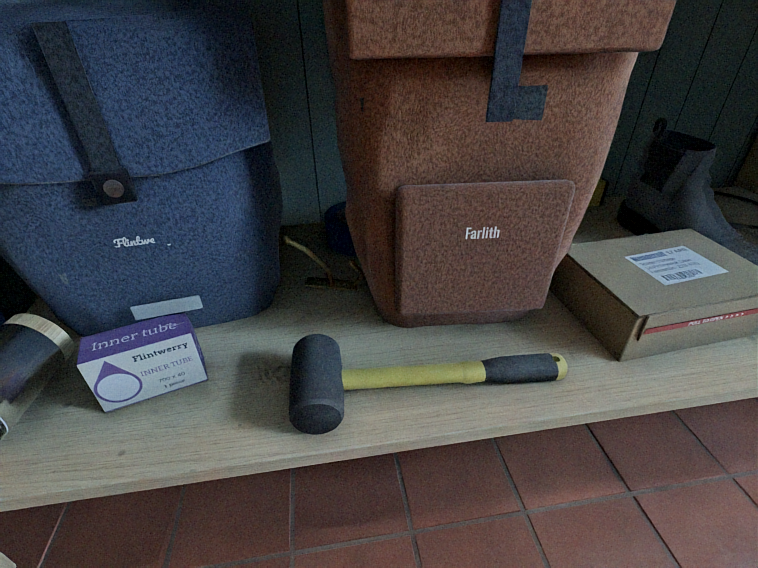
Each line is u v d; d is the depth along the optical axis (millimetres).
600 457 634
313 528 558
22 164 391
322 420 426
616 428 675
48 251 460
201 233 489
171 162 422
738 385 485
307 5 660
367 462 634
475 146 420
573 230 484
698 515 563
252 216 509
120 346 445
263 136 439
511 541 541
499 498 586
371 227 478
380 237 474
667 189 704
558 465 625
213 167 454
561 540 541
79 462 420
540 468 621
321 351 462
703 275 535
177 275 515
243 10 405
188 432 447
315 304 623
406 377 466
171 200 458
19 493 395
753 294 502
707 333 525
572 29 336
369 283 554
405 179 426
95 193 435
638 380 494
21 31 346
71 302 501
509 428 452
